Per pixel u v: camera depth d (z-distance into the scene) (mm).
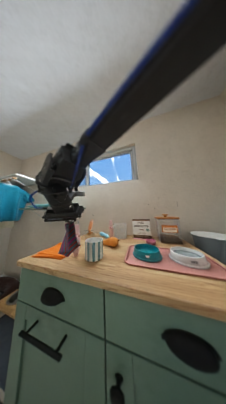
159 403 190
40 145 1201
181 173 716
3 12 410
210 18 60
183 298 193
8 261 1204
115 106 90
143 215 755
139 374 202
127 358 213
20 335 270
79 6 402
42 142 1152
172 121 808
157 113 843
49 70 578
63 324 277
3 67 563
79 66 565
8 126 936
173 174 733
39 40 478
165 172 756
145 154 838
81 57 533
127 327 223
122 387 208
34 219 1177
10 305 688
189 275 262
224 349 169
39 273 339
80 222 943
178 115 800
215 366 157
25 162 1473
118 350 222
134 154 911
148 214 744
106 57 534
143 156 841
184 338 182
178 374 185
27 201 1087
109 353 226
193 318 189
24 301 340
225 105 687
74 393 243
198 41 68
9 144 1173
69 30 454
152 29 456
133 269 295
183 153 735
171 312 202
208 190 643
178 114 801
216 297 193
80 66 565
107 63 556
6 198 934
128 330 222
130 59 543
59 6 401
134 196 806
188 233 639
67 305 283
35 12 412
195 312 179
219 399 162
